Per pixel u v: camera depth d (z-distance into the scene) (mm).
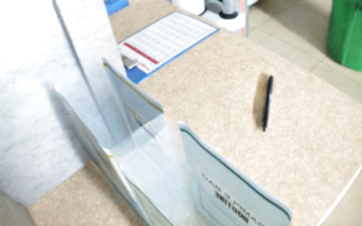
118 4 819
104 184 462
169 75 614
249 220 282
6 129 348
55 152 430
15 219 354
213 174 284
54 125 404
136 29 749
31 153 398
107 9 803
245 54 633
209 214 393
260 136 490
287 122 502
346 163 434
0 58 295
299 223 384
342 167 430
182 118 534
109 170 379
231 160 467
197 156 292
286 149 467
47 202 447
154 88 593
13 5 273
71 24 321
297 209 398
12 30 289
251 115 521
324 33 2150
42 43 327
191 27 716
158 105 295
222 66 614
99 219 422
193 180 350
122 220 419
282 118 509
